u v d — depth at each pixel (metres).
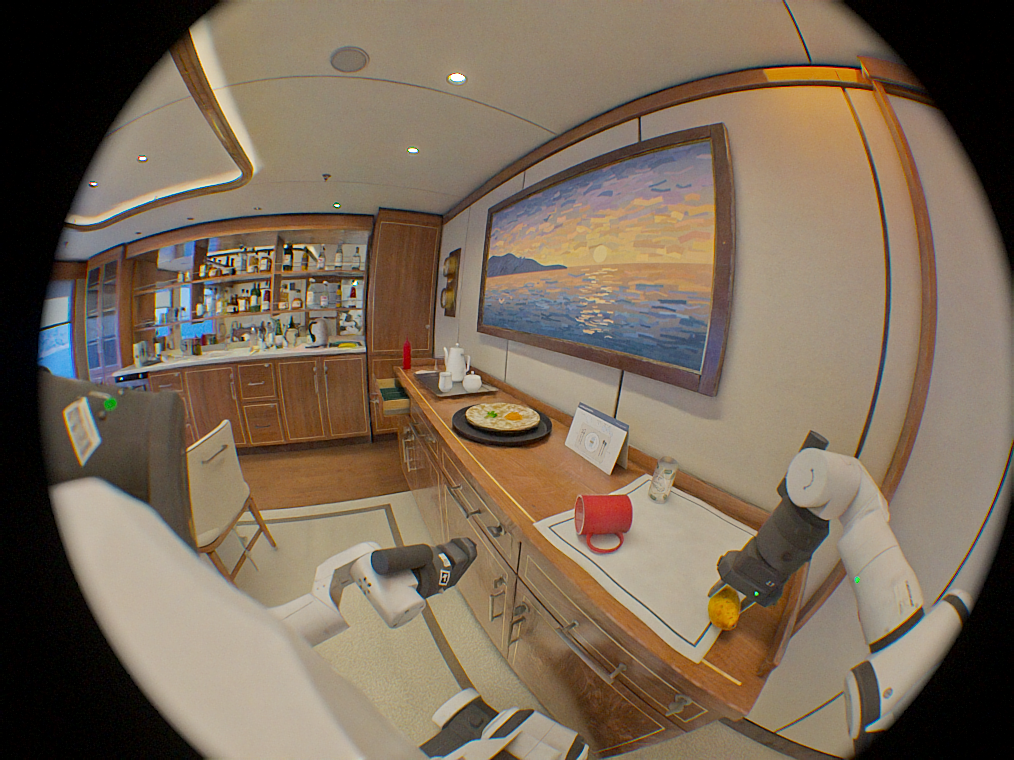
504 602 0.657
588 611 0.361
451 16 0.280
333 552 1.154
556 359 1.121
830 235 0.316
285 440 1.877
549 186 1.018
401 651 0.744
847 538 0.131
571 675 0.421
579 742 0.227
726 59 0.285
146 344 0.907
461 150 1.129
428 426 1.077
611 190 0.781
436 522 1.180
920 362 0.167
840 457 0.185
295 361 1.821
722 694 0.156
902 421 0.217
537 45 0.425
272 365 1.700
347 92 0.516
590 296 0.920
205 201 0.774
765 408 0.509
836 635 0.218
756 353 0.521
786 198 0.378
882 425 0.262
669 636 0.274
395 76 0.507
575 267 0.964
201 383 1.279
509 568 0.604
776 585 0.222
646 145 0.620
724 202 0.490
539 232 1.113
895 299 0.212
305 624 0.179
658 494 0.606
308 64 0.288
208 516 0.540
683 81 0.457
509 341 1.405
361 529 1.390
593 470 0.762
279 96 0.365
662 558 0.438
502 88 0.651
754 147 0.392
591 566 0.427
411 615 0.278
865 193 0.200
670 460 0.618
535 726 0.258
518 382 1.362
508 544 0.594
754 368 0.528
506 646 0.702
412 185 1.538
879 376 0.272
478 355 1.715
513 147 1.104
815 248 0.356
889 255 0.201
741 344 0.551
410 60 0.443
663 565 0.421
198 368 1.240
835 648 0.198
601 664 0.353
